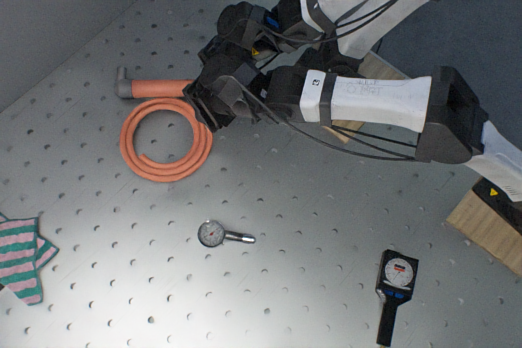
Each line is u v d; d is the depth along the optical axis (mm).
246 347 904
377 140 1043
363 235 974
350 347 916
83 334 913
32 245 956
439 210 991
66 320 922
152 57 1111
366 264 955
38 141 1042
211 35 1131
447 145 698
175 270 951
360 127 1043
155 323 919
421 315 923
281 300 932
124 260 958
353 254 961
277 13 894
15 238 956
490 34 2174
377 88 700
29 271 931
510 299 934
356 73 990
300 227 979
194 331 914
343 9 813
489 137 742
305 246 966
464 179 1013
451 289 939
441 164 1024
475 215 976
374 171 1019
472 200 987
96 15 1090
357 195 1002
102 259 959
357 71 1011
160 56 1112
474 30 2181
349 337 910
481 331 915
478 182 989
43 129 1051
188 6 1157
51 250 960
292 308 927
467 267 953
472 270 952
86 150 1035
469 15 2207
